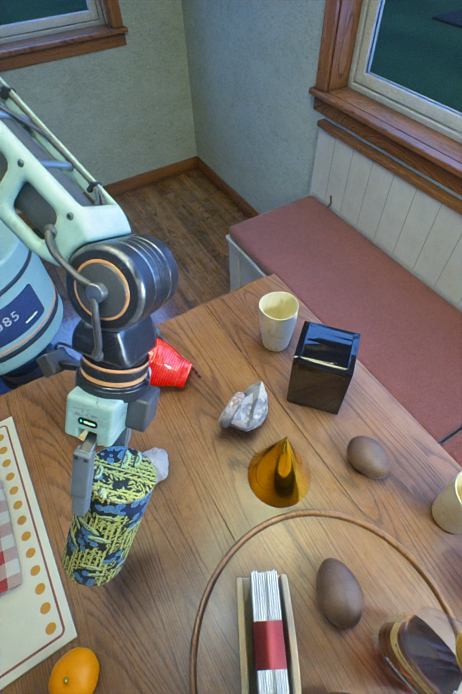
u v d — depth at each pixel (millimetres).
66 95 2059
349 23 1304
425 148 1182
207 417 760
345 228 1584
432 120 1252
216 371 823
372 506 655
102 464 430
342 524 602
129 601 582
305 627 527
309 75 1492
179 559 614
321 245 1524
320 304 1338
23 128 353
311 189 1737
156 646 550
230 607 542
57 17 1909
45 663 541
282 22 1496
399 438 725
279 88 1671
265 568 569
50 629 560
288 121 1711
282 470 604
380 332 1259
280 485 624
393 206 1381
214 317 913
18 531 639
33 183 303
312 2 1339
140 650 547
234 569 569
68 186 328
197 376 798
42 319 944
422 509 650
